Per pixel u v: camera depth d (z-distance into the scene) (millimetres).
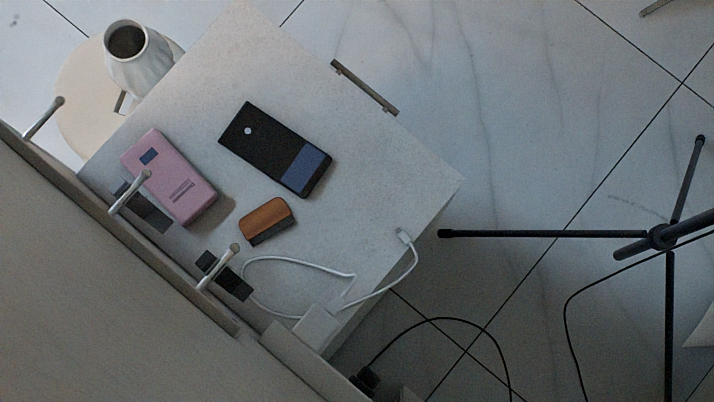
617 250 2066
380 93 2292
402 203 1438
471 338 2200
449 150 2272
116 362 320
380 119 1459
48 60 2296
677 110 2294
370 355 2191
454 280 2221
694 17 2333
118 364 319
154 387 332
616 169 2269
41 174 905
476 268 2227
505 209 2250
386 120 1459
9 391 197
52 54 2299
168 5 2322
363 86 1574
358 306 1412
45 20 2312
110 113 1972
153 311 559
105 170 1441
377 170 1446
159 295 691
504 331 2204
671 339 1959
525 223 2245
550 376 2188
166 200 1413
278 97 1463
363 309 1647
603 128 2285
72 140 1959
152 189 1415
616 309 2215
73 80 1980
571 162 2270
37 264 381
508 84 2300
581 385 2182
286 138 1444
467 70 2304
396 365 2188
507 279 2223
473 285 2220
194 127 1454
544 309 2213
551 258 2232
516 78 2302
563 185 2261
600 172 2267
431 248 2233
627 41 2321
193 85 1464
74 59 1987
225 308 1334
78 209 859
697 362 2197
